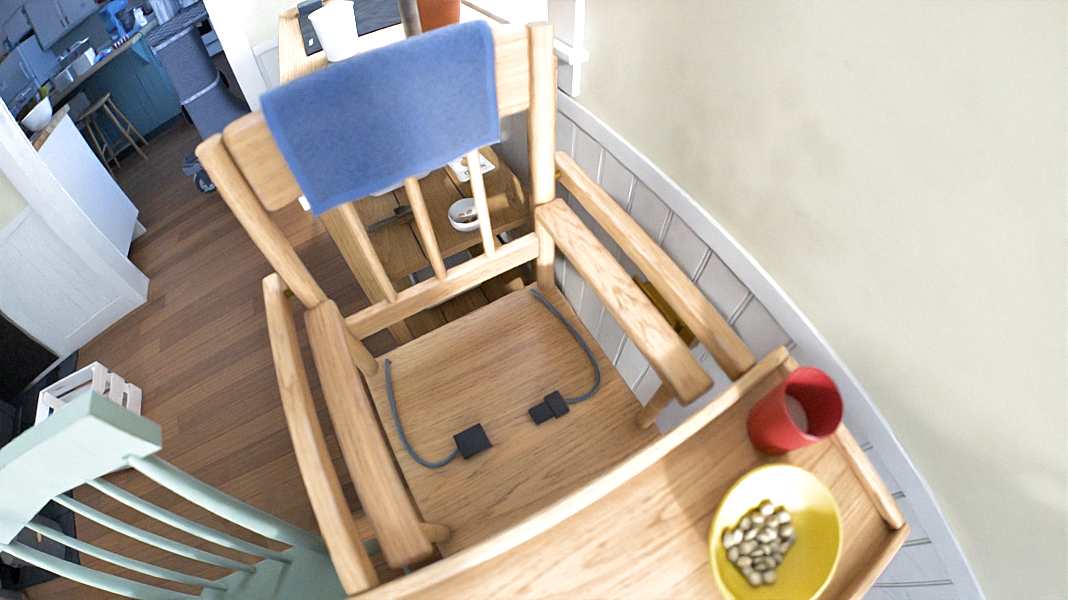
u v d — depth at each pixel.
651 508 0.282
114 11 1.364
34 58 1.570
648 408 0.458
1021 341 0.157
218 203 1.687
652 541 0.268
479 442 0.496
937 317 0.236
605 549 0.267
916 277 0.247
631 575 0.254
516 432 0.515
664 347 0.379
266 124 0.257
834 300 0.346
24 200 0.678
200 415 1.086
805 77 0.269
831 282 0.342
